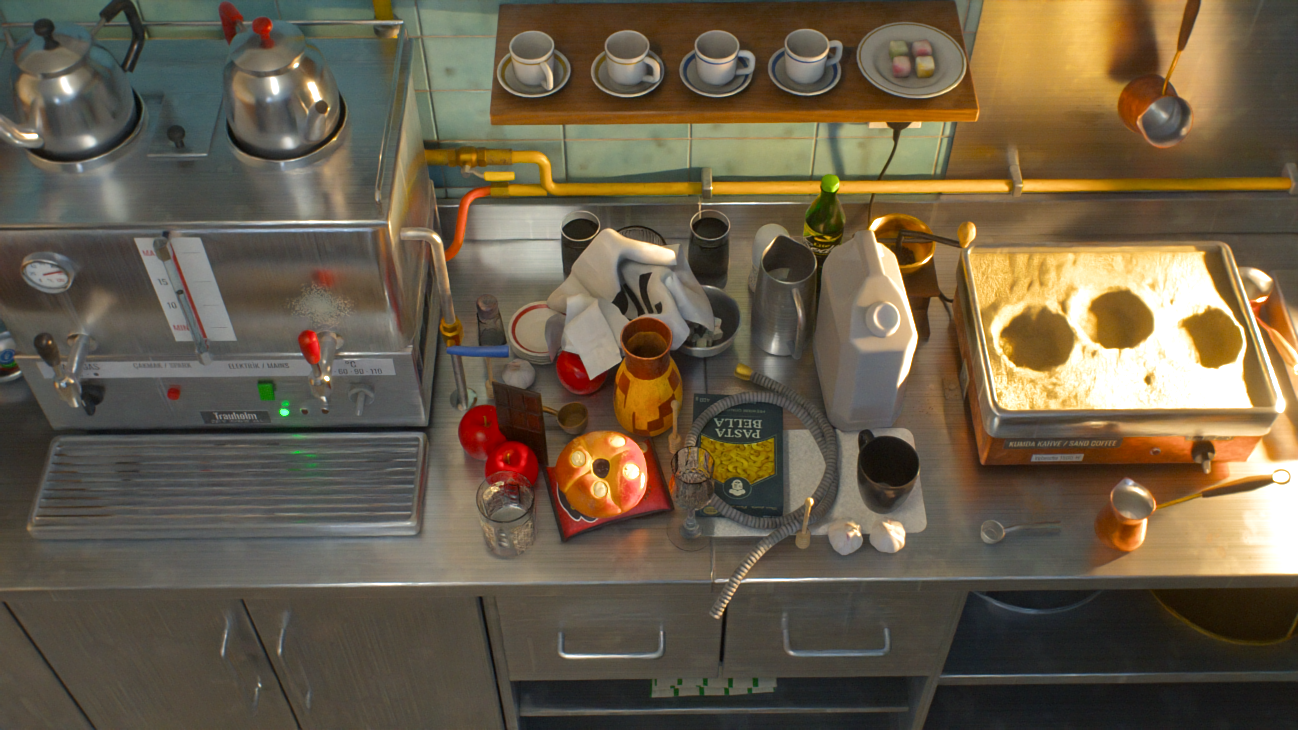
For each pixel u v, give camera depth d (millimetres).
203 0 2005
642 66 1868
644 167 2266
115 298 1865
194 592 1976
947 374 2192
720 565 1988
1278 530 2024
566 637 2108
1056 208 2321
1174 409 1963
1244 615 2362
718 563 1990
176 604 2017
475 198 2245
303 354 1816
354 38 1964
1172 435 1999
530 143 2223
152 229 1759
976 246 2148
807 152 2246
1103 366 2026
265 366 1977
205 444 2076
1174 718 2596
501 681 2266
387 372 1991
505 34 1972
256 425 2086
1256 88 2150
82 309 1881
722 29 1979
